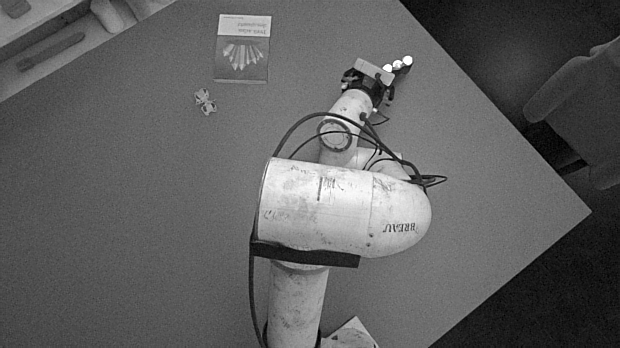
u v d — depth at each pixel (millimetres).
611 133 1464
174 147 1117
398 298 1015
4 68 1511
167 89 1163
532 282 1800
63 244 1047
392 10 1234
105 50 1195
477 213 1071
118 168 1101
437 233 1057
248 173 1098
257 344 986
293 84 1168
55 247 1045
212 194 1083
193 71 1178
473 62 2085
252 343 986
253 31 1192
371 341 941
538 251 1046
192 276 1027
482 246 1049
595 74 1381
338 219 508
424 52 1196
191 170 1100
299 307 634
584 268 1816
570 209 1075
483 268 1034
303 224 513
